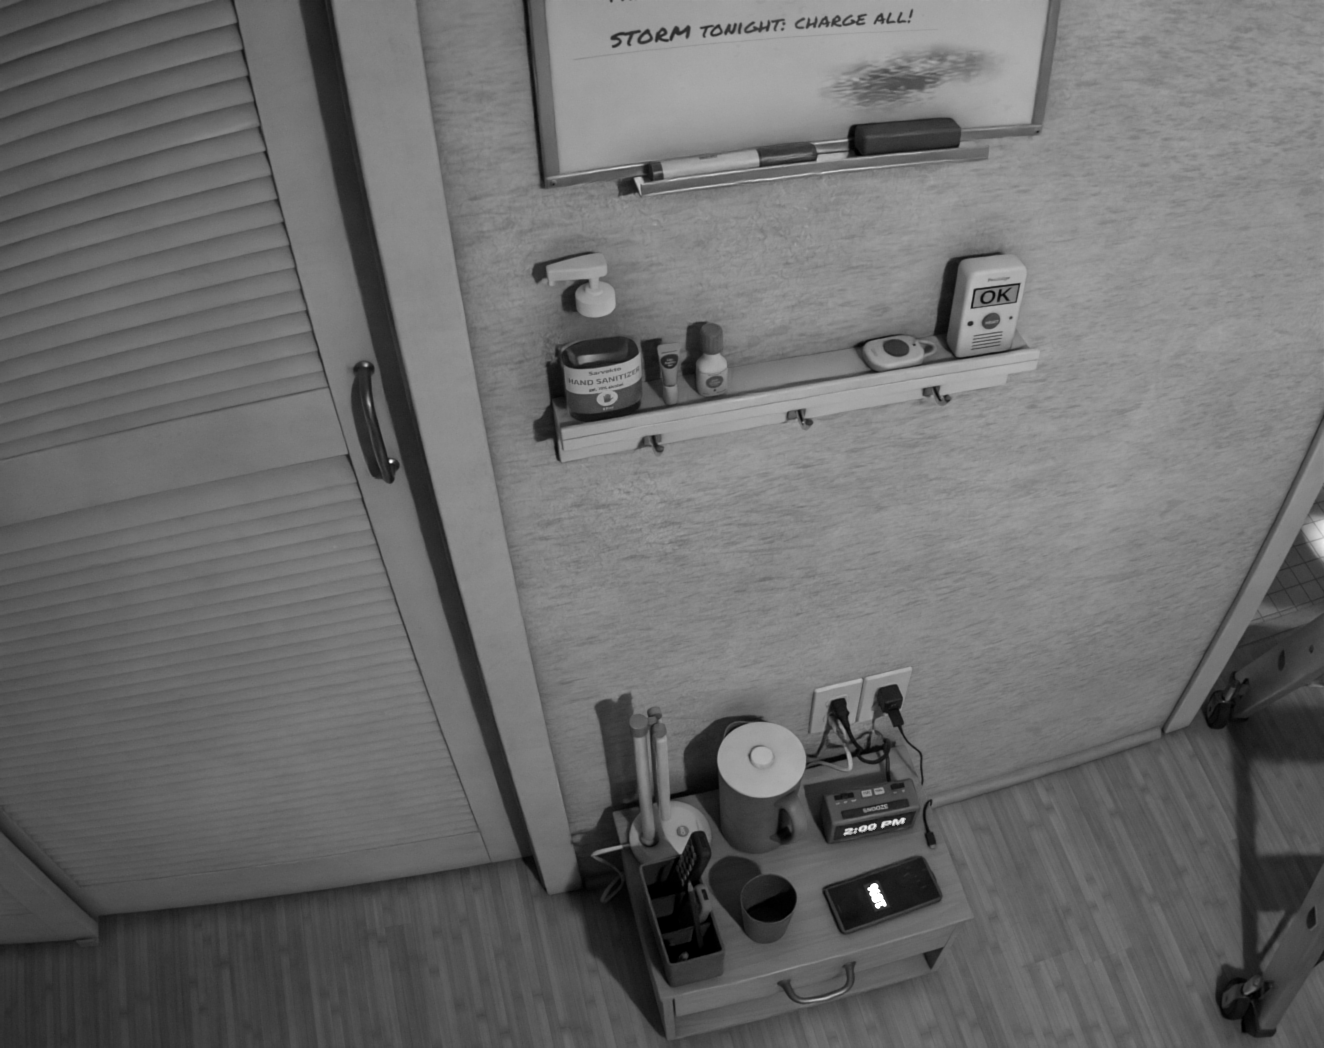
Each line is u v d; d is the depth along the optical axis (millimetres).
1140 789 1891
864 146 884
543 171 876
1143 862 1790
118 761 1410
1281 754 1914
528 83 815
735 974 1424
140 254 896
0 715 1284
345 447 1113
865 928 1463
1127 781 1905
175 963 1685
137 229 878
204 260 921
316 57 812
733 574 1305
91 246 884
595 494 1157
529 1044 1617
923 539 1345
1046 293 1098
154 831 1563
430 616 1331
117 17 737
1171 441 1329
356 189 910
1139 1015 1593
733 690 1484
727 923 1477
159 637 1251
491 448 1078
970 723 1728
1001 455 1266
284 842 1662
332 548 1216
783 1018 1642
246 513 1150
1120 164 995
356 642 1341
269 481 1136
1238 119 979
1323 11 894
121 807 1505
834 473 1220
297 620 1294
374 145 804
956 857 1826
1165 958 1659
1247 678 1893
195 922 1742
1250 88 953
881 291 1049
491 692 1338
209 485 1125
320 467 1143
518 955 1725
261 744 1455
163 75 792
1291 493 1484
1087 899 1751
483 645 1269
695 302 1009
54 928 1641
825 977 1515
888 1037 1610
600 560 1233
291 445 1093
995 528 1365
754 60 834
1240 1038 1537
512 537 1174
